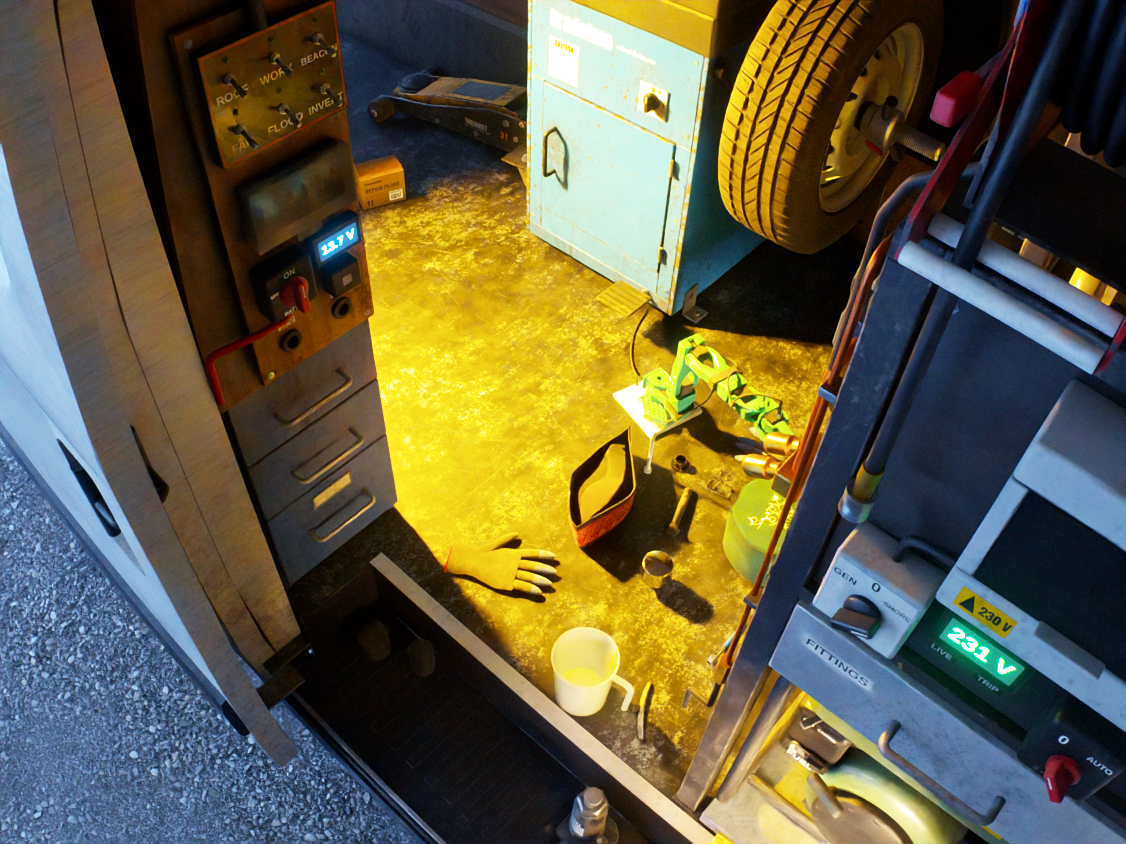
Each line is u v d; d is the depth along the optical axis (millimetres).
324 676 1838
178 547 1149
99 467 981
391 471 1816
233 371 1340
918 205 545
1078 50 487
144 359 1187
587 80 2021
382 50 3185
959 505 755
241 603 1642
